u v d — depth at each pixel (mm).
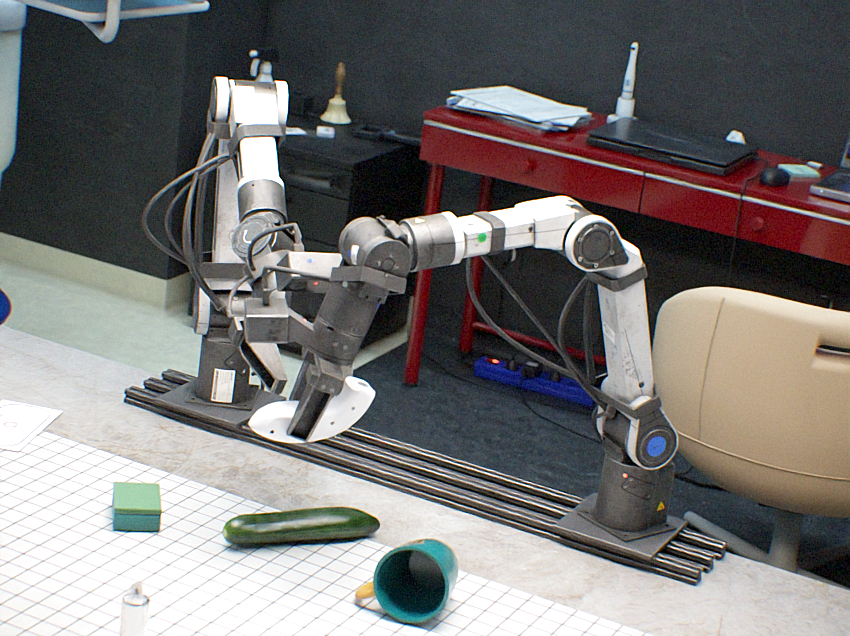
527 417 5137
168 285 5519
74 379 2761
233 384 2654
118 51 5394
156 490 2375
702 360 3921
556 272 5411
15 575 2195
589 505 2500
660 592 2351
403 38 5451
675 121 5148
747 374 3849
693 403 3970
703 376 3923
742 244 5146
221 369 2643
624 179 4787
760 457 3911
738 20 5006
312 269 2255
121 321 5448
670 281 5264
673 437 2390
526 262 5445
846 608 2371
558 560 2400
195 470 2521
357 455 2607
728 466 3975
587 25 5195
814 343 3769
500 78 5346
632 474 2404
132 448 2562
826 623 2327
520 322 5499
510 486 2566
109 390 2739
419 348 5208
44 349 2855
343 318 2170
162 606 2168
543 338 5476
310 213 5194
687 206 4730
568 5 5206
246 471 2537
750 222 4668
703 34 5057
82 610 2138
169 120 5372
